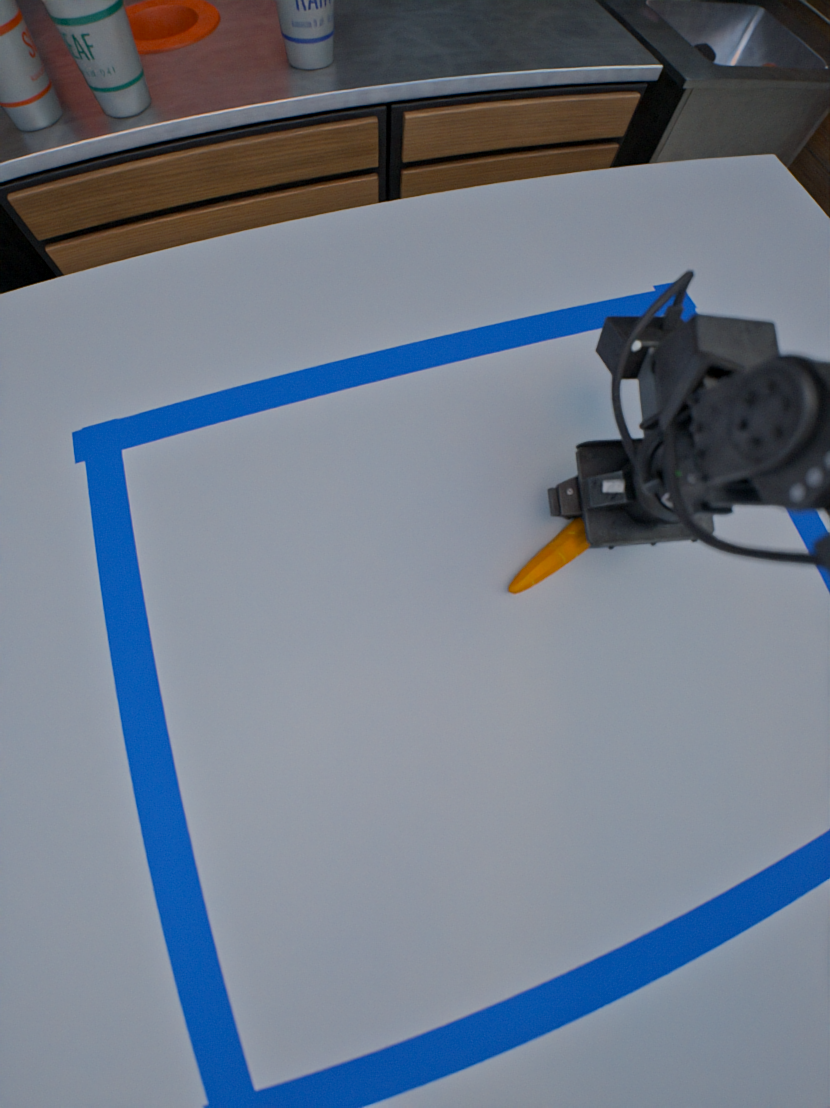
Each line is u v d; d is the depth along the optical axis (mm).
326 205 627
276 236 525
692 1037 306
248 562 408
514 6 593
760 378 203
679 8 771
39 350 468
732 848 350
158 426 444
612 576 416
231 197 585
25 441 435
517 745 370
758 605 413
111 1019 299
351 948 322
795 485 191
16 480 422
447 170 629
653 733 376
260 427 448
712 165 609
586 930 330
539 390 473
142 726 363
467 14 577
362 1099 290
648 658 395
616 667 392
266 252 517
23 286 692
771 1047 302
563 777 364
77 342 472
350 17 562
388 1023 307
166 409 450
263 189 589
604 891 339
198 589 399
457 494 434
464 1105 290
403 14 570
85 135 470
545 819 354
